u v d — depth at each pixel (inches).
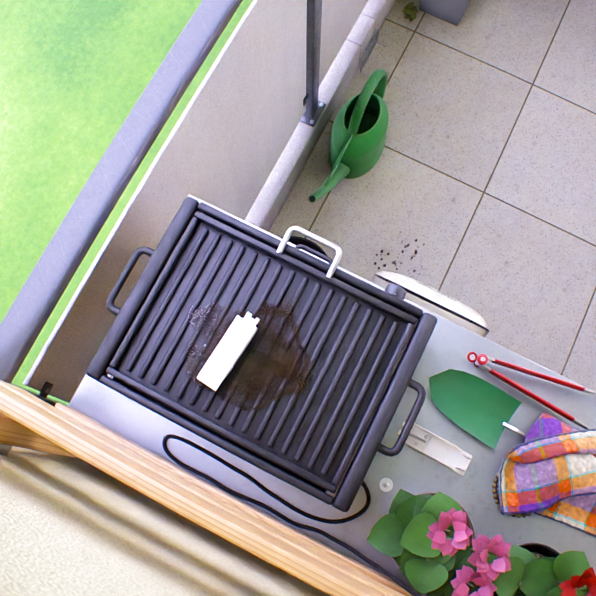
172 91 42.35
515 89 86.63
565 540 40.98
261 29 53.25
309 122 79.83
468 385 43.04
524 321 79.11
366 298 41.11
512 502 41.23
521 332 78.79
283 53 61.15
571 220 82.22
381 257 81.01
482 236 81.68
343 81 82.55
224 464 41.96
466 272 80.57
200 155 53.55
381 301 41.09
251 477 41.75
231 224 42.46
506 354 43.86
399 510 34.62
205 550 36.42
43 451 36.30
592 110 85.96
